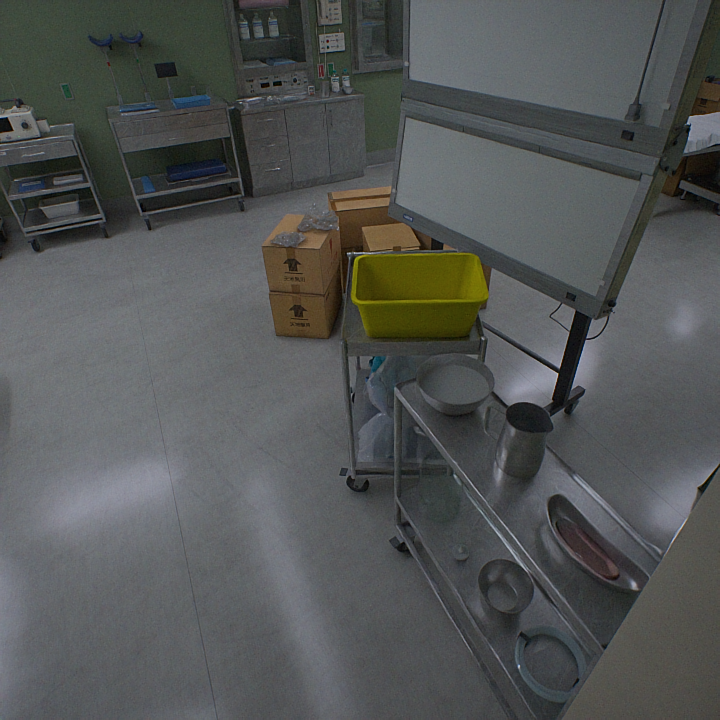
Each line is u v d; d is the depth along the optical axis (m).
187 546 1.950
